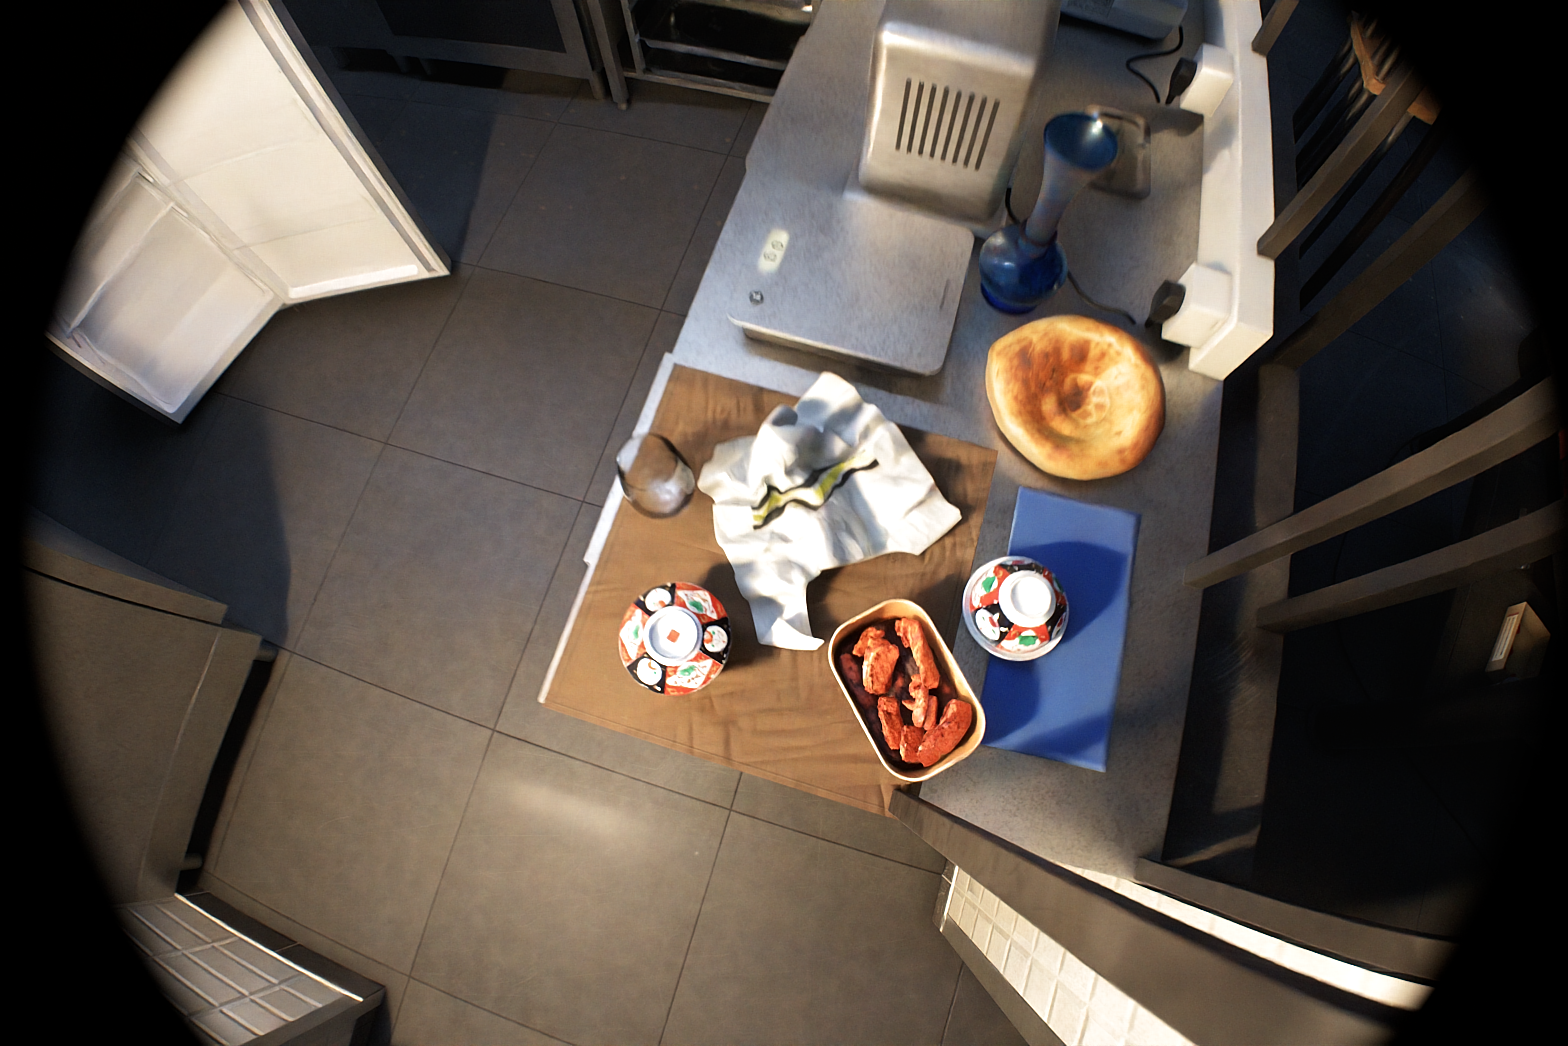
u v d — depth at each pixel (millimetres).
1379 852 1489
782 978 1433
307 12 1913
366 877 1479
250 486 1752
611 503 841
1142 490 795
